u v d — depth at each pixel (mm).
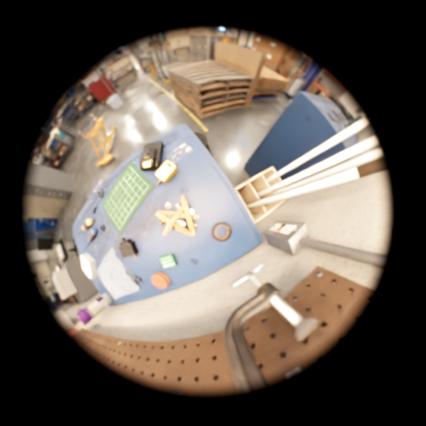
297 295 77
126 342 74
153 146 279
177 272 295
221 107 1250
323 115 176
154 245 298
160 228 300
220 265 296
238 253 298
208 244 299
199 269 296
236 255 297
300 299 69
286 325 52
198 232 300
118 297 275
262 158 827
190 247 298
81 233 298
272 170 523
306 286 79
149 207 303
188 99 1100
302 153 434
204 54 902
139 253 297
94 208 294
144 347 70
